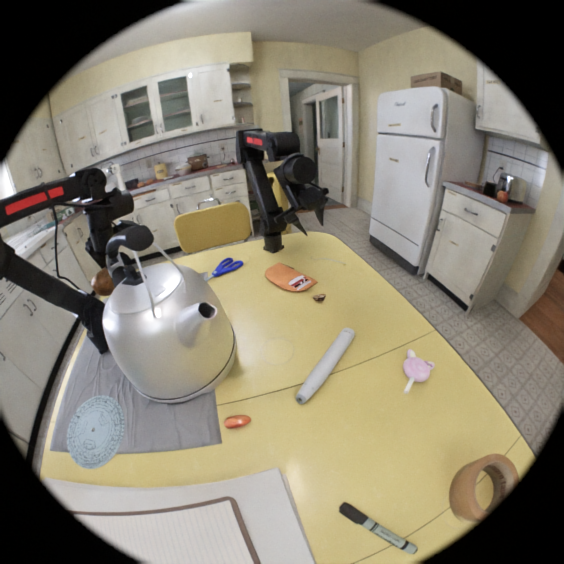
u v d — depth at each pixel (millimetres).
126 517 158
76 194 299
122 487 200
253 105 2205
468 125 1006
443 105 903
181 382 314
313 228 2795
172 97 1795
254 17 1108
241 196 2370
